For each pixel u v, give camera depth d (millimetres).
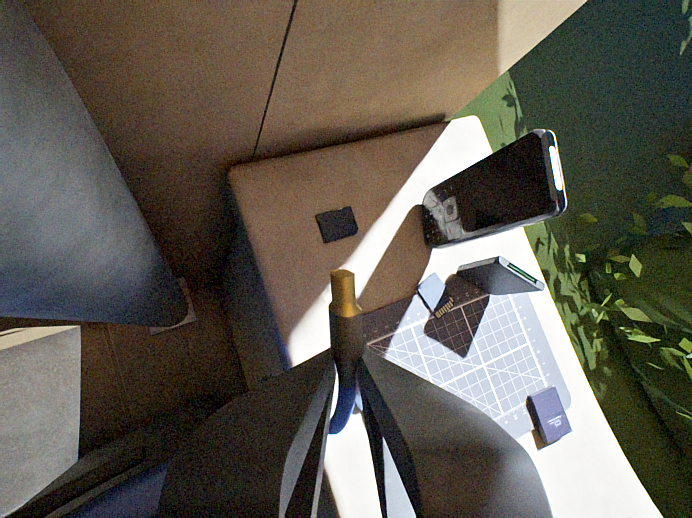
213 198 375
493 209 256
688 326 1242
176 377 1080
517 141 239
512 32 256
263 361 626
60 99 79
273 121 261
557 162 223
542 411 321
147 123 215
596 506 326
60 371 1006
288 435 73
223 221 472
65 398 998
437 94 312
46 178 79
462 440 69
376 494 275
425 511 61
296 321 283
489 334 327
